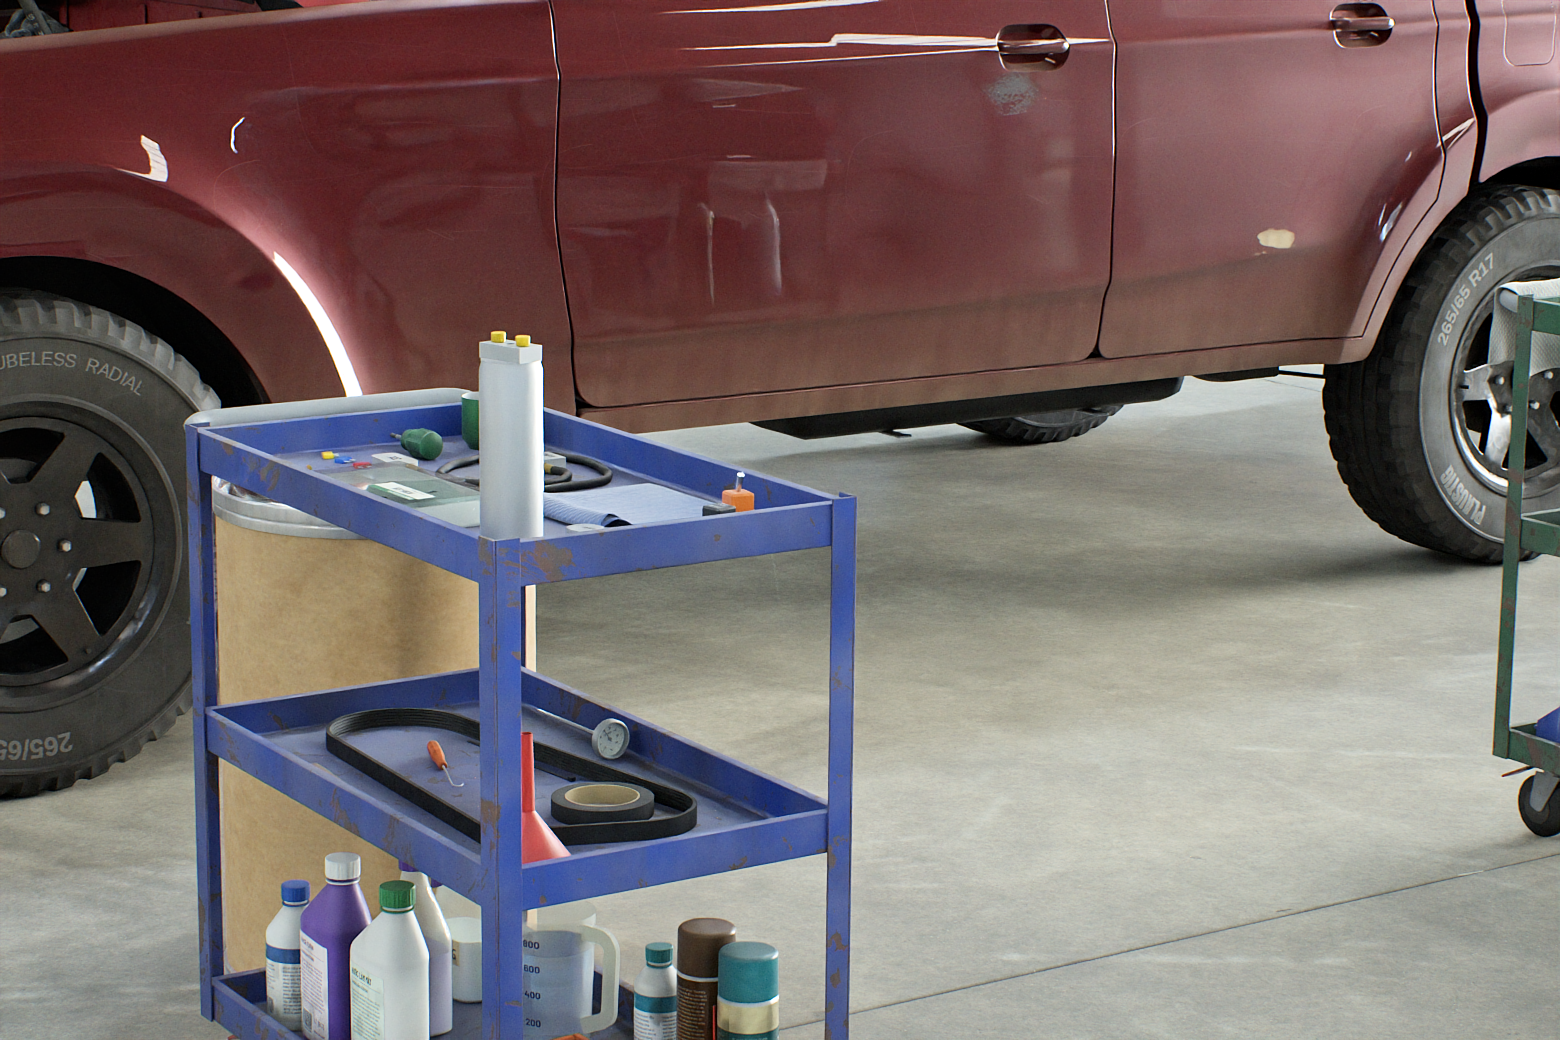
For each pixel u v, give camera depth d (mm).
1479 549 6779
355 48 5243
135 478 5135
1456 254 6595
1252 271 6297
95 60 5021
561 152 5447
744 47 5604
